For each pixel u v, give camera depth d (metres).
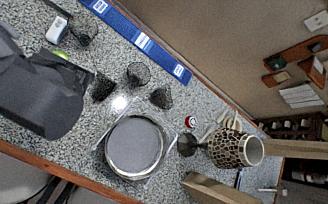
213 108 0.813
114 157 0.573
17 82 0.122
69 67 0.253
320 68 1.270
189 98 0.756
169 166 0.673
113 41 0.631
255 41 1.387
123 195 0.578
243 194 0.462
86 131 0.554
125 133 0.570
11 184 0.641
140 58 0.672
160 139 0.640
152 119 0.581
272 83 1.622
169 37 1.806
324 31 1.103
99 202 0.766
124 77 0.633
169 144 0.684
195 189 0.601
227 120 0.828
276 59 1.371
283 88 1.679
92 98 0.574
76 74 0.236
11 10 0.502
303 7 1.045
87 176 0.540
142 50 0.669
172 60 0.728
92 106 0.571
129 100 0.631
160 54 0.711
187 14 1.465
